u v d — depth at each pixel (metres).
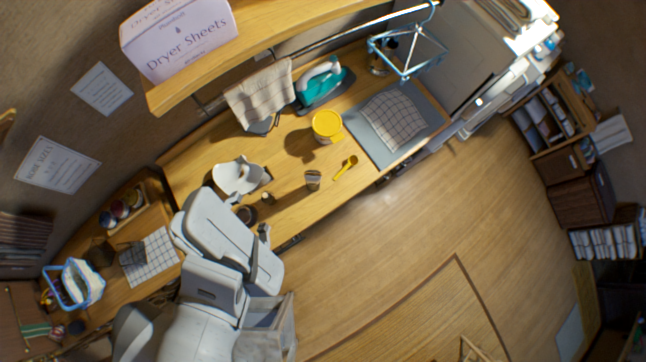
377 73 0.853
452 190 1.628
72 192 0.532
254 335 0.788
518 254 1.496
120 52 0.358
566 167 1.292
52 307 0.518
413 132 0.804
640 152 0.603
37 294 0.549
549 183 1.541
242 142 0.806
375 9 0.743
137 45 0.190
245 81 0.402
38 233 0.415
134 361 0.189
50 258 0.625
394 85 0.851
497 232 1.546
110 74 0.379
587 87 0.846
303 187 0.770
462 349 1.334
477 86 0.656
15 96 0.194
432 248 1.533
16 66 0.160
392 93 0.840
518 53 0.448
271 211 0.752
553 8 0.861
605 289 1.154
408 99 0.831
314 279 1.495
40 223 0.414
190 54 0.254
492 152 1.701
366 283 1.486
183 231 0.251
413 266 1.507
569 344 1.188
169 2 0.194
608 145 0.900
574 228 1.426
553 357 1.190
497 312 1.391
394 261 1.518
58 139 0.371
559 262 1.451
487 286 1.449
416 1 0.639
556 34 0.611
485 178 1.649
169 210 0.761
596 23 0.581
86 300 0.504
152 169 0.791
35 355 0.329
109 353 1.136
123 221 0.683
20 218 0.331
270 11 0.289
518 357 1.257
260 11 0.290
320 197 0.763
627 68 0.498
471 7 0.484
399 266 1.509
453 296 1.446
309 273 1.504
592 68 0.820
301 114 0.816
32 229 0.384
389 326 1.411
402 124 0.811
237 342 0.779
